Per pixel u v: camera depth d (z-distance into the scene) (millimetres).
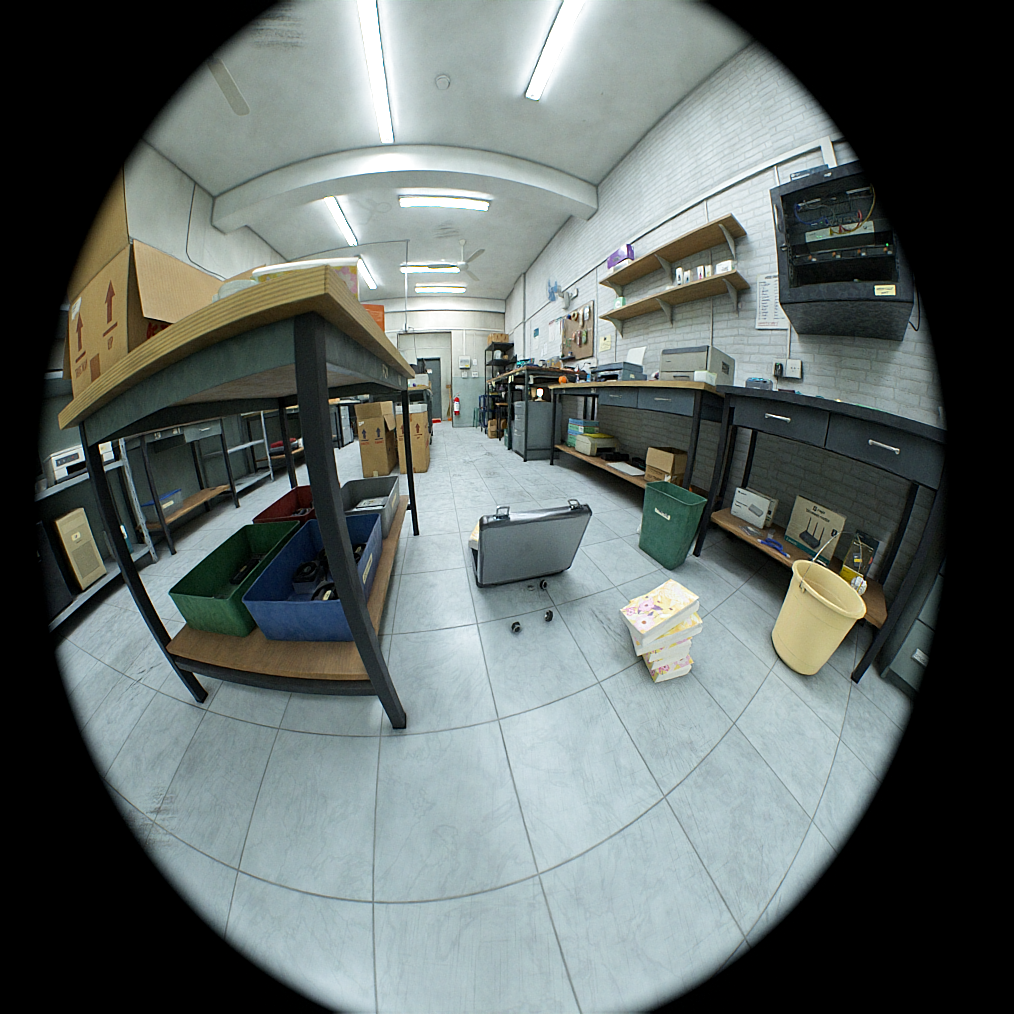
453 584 922
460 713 484
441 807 299
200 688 301
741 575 791
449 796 319
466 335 5611
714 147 546
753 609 605
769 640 467
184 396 166
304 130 759
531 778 351
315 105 608
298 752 320
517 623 710
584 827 255
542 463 2687
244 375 195
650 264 1354
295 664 345
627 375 1577
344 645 413
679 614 481
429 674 575
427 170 1420
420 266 3617
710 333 1105
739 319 882
